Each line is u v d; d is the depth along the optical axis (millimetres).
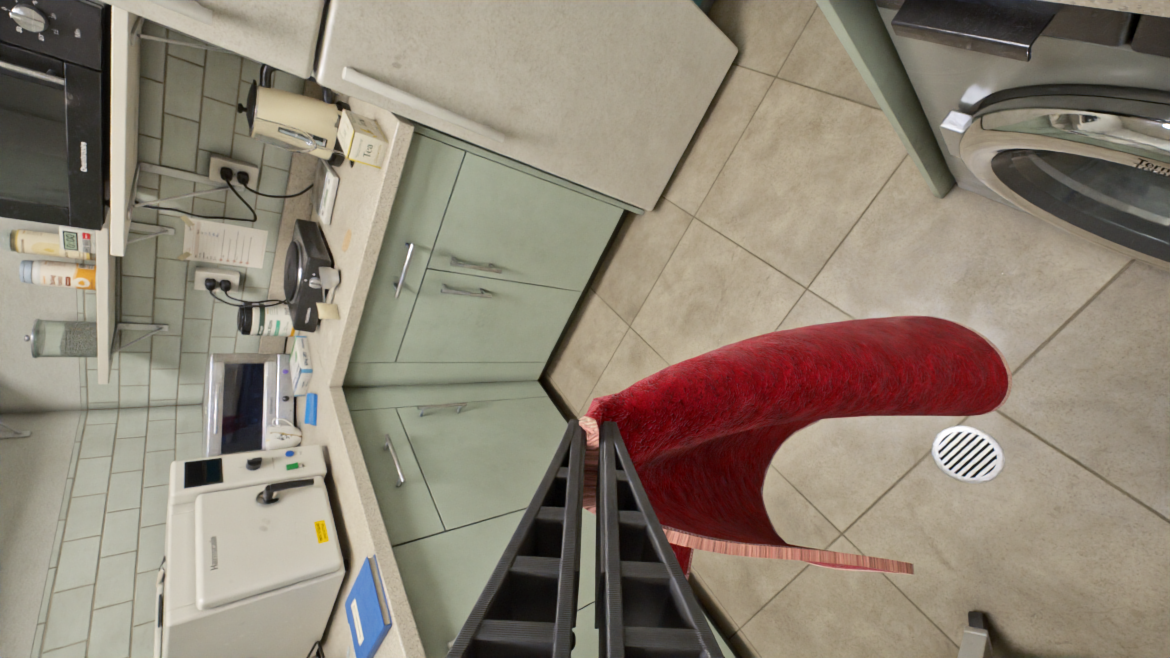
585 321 1834
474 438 1436
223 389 1420
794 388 186
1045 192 649
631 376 1642
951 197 990
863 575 1081
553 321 1717
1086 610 819
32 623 1058
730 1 1413
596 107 1184
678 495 199
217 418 1363
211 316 1561
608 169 1332
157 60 1127
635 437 149
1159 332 772
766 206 1299
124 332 1443
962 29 387
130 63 896
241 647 988
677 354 1501
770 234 1287
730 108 1397
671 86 1277
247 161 1355
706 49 1267
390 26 837
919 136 747
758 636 1260
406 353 1414
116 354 1468
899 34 438
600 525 103
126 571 1217
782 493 1230
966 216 970
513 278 1474
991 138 515
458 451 1359
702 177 1460
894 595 1034
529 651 80
